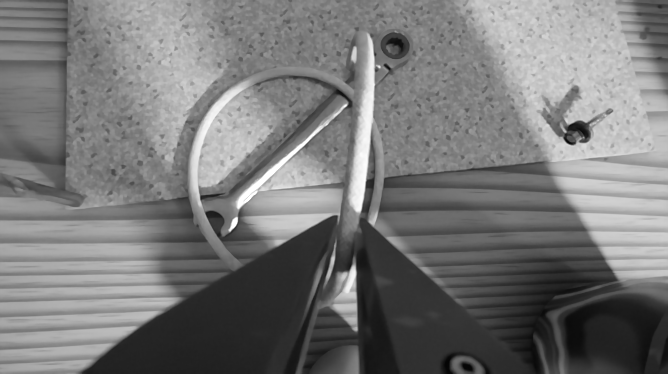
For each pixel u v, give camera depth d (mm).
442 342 51
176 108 196
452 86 212
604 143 213
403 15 218
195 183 183
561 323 172
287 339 54
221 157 193
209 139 195
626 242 208
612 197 212
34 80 197
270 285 60
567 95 217
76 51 197
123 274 183
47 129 193
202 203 184
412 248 197
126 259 184
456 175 207
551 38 223
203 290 56
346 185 86
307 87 205
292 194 197
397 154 202
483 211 204
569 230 207
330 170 197
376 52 204
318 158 198
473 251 200
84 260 183
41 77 198
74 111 191
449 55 216
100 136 190
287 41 209
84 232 185
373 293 66
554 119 213
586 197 211
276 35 209
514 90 215
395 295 61
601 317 148
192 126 195
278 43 208
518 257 201
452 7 222
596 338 144
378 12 217
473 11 222
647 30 235
